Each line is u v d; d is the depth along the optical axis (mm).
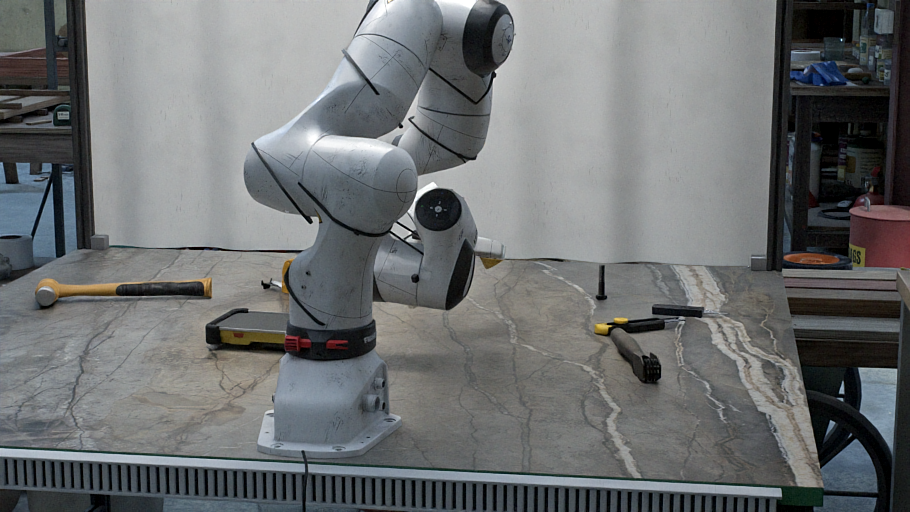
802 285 3743
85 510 3451
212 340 2578
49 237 7644
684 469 2021
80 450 2094
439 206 2445
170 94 3350
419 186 3299
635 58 3196
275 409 2096
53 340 2645
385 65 2157
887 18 6037
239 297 2954
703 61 3167
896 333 3484
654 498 1959
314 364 2119
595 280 3101
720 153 3194
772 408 2277
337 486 2018
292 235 3383
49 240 7571
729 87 3169
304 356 2126
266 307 2877
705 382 2407
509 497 1987
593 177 3239
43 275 3138
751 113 3181
